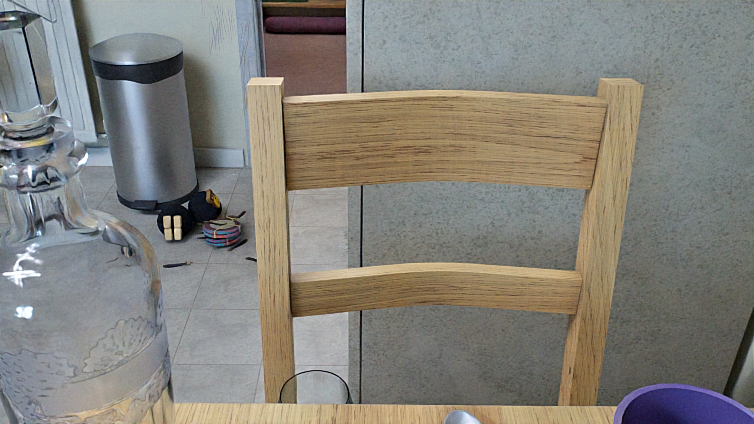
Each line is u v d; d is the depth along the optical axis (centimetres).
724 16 79.3
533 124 67.3
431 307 99.5
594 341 74.7
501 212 91.8
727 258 95.5
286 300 71.4
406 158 69.4
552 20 79.4
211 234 197.4
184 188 221.6
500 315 100.2
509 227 93.0
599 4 78.5
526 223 92.7
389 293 74.4
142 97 200.9
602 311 73.4
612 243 70.6
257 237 68.8
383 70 82.2
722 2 78.5
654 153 87.7
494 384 106.8
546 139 67.9
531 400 108.5
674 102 84.3
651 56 81.5
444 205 91.3
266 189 67.0
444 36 80.3
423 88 83.3
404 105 66.5
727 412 37.2
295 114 65.0
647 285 97.7
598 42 80.7
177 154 214.8
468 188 90.0
